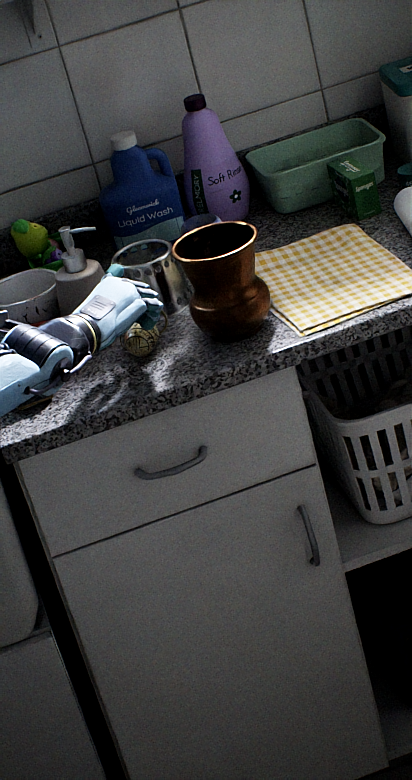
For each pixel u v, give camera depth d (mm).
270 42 2446
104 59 2388
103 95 2413
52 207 2472
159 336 2149
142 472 2064
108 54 2386
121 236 2386
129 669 2220
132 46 2390
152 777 2320
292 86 2488
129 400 2007
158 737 2289
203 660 2248
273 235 2355
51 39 2353
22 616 2131
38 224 2457
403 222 2224
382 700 2557
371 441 2224
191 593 2189
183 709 2278
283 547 2196
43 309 2178
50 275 2248
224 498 2133
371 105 2539
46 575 2779
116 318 1962
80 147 2440
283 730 2347
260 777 2377
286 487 2151
